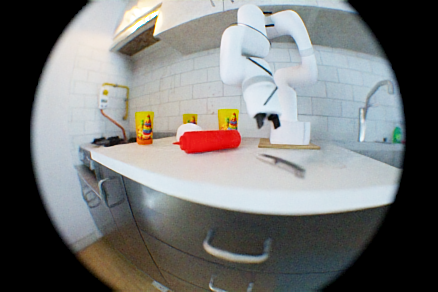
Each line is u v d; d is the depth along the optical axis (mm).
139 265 386
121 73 894
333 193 104
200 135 319
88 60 566
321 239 123
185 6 428
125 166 219
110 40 691
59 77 398
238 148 396
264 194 133
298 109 608
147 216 247
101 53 651
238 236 171
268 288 159
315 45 512
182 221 206
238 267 179
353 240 100
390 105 350
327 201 107
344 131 515
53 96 386
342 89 493
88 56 555
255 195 137
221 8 375
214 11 387
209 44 676
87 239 496
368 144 371
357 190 91
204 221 189
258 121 240
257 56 288
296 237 139
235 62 242
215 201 155
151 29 618
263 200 134
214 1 379
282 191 128
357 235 97
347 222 108
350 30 287
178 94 844
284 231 145
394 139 312
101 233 584
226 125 471
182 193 171
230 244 178
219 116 483
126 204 279
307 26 386
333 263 110
